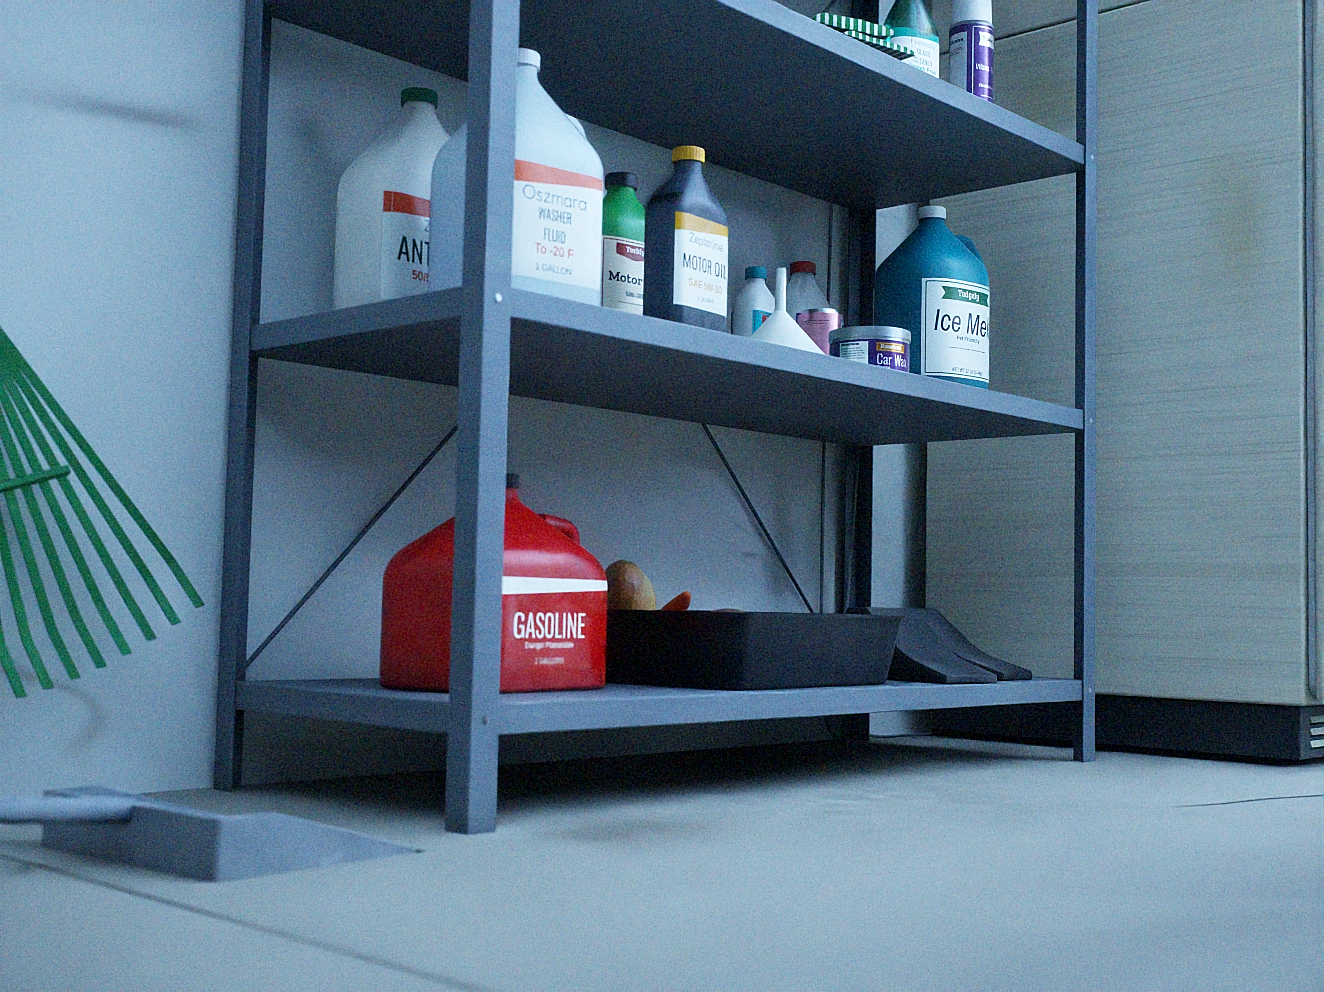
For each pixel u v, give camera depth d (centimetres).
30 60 164.5
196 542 176.9
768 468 251.3
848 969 94.8
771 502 251.6
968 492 268.7
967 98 213.2
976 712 266.0
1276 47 236.9
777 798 178.9
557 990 88.1
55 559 158.2
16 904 108.8
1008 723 261.7
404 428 198.6
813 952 99.3
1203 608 239.1
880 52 198.6
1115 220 253.2
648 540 230.6
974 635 266.1
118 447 170.4
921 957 98.6
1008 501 263.3
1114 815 170.5
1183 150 246.0
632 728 227.0
